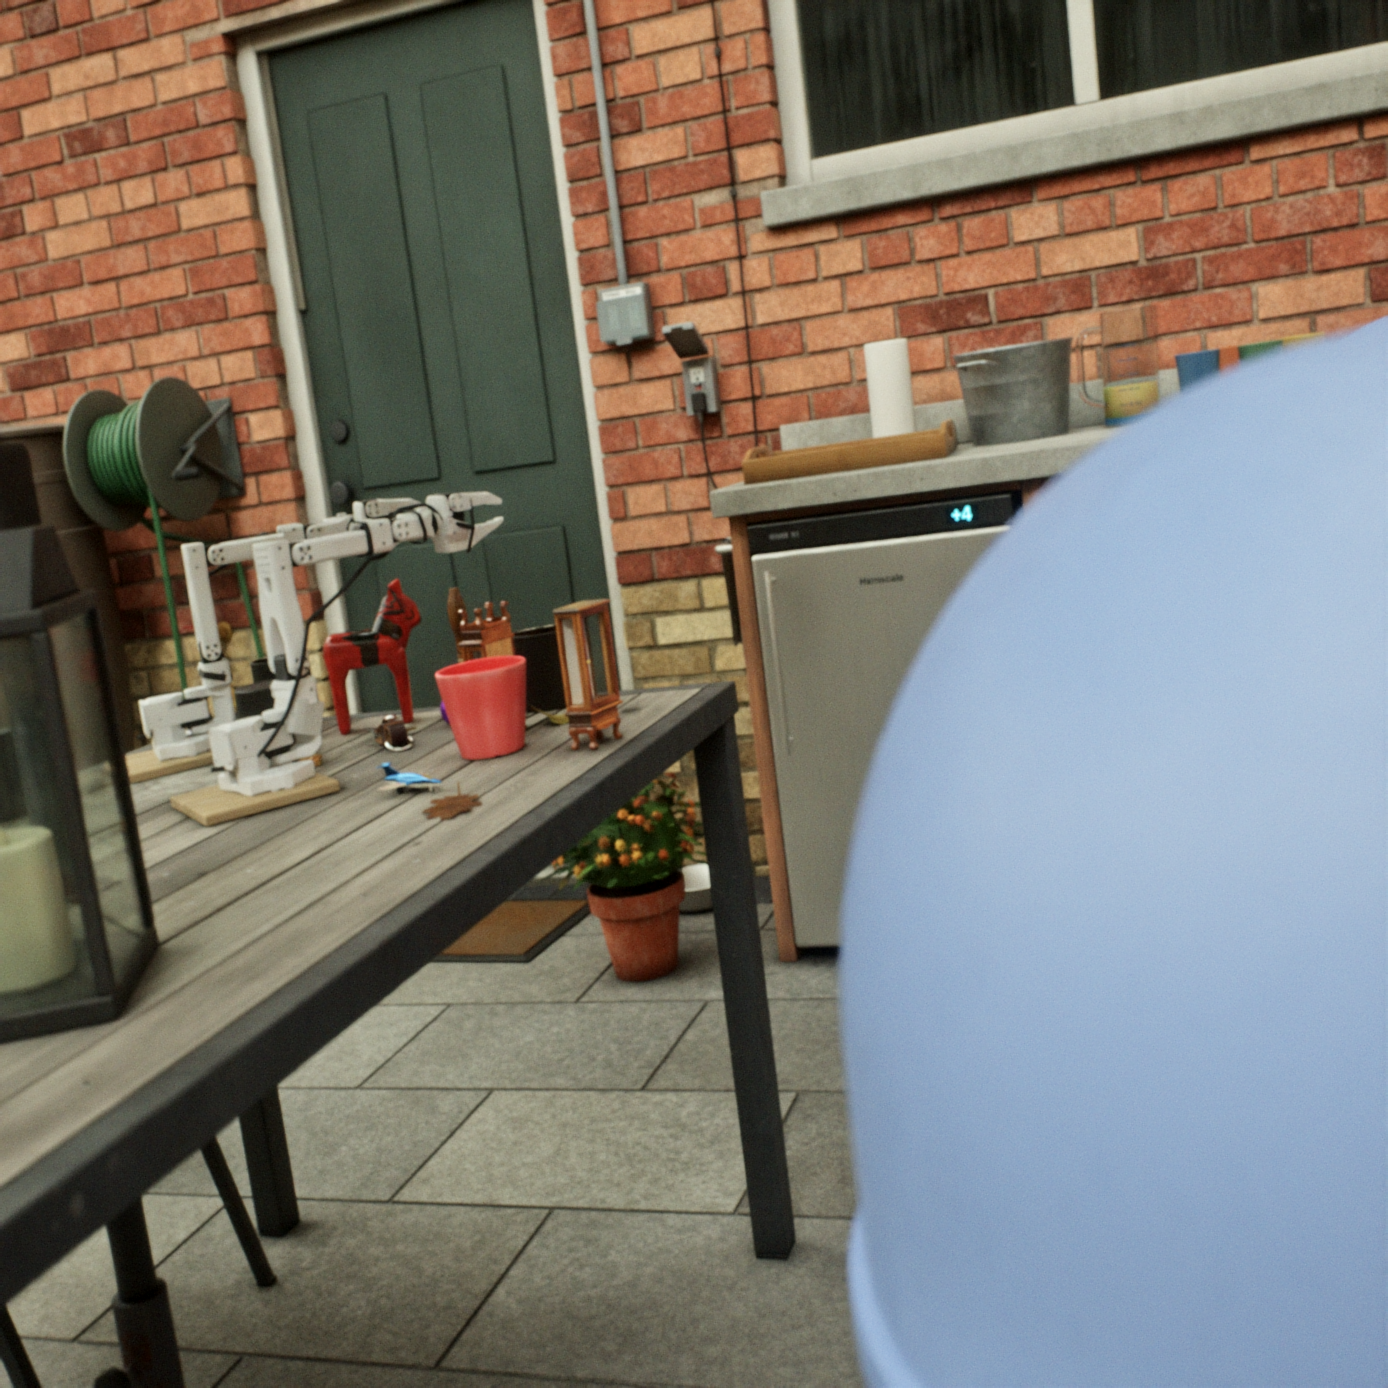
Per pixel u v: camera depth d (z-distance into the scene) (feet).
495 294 12.936
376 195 13.119
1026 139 11.043
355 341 13.431
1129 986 1.426
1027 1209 1.525
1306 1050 1.321
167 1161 3.070
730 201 11.911
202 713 6.819
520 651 6.726
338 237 13.303
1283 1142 1.330
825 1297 6.716
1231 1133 1.356
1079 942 1.471
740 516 10.284
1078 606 1.622
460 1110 9.168
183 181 13.379
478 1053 9.979
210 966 3.903
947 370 11.618
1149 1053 1.407
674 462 12.414
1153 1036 1.405
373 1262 7.585
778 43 11.782
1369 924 1.308
